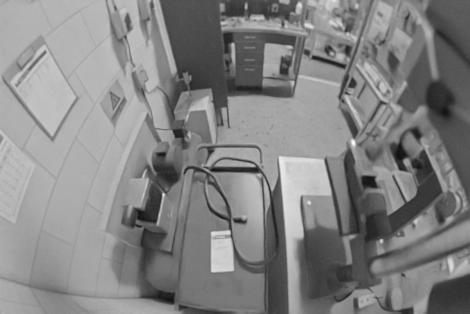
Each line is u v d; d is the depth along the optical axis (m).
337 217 0.335
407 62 0.123
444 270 0.342
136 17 0.684
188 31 1.075
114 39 0.560
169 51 1.255
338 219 0.330
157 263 0.866
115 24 0.510
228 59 2.494
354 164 0.326
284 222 0.580
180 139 1.273
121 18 0.500
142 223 0.787
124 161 0.702
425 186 0.275
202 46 1.201
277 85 2.466
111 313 0.458
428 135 0.120
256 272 0.597
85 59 0.405
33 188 0.236
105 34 0.481
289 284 0.483
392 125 0.185
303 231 0.553
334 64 3.033
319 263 0.470
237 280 0.588
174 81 1.352
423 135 0.128
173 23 0.997
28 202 0.213
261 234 0.659
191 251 0.641
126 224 0.588
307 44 3.039
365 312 0.402
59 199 0.372
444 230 0.086
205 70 1.401
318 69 2.817
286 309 0.477
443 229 0.089
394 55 1.023
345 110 2.217
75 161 0.458
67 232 0.411
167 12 0.908
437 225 0.463
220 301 0.558
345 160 0.376
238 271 0.602
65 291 0.354
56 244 0.343
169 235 0.906
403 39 0.791
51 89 0.261
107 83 0.598
